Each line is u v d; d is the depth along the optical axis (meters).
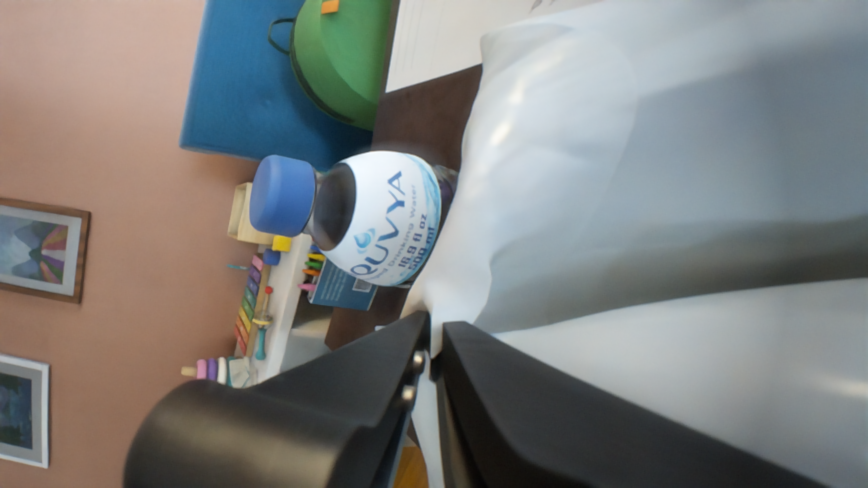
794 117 0.056
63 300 1.057
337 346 0.423
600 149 0.060
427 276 0.072
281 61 0.661
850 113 0.055
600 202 0.064
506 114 0.066
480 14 0.247
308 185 0.130
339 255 0.141
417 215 0.120
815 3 0.054
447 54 0.281
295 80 0.666
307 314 0.905
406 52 0.347
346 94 0.478
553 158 0.060
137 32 0.944
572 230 0.067
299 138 0.690
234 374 0.952
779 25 0.055
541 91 0.063
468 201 0.066
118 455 1.201
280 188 0.129
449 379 0.054
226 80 0.675
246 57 0.664
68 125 0.983
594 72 0.060
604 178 0.062
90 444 1.186
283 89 0.672
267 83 0.672
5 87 0.948
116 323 1.102
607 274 0.072
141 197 1.035
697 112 0.057
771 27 0.055
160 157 1.017
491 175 0.064
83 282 1.071
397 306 0.321
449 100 0.277
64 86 0.961
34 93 0.958
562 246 0.070
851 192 0.059
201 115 0.697
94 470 1.211
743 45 0.055
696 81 0.056
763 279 0.067
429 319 0.072
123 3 0.924
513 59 0.074
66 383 1.133
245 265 1.091
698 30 0.057
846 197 0.059
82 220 1.016
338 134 0.682
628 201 0.063
